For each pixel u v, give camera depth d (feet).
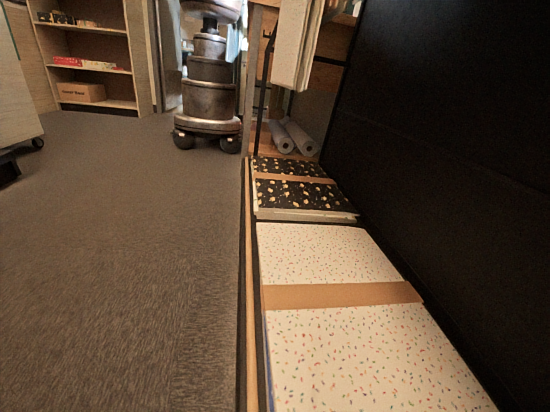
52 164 3.636
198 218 2.944
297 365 1.076
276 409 0.911
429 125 1.733
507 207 1.158
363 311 1.410
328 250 1.899
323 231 2.132
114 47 7.016
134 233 2.507
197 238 2.602
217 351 1.575
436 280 1.577
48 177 3.257
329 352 1.153
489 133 1.273
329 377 1.045
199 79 4.383
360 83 2.843
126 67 7.386
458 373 1.133
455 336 1.378
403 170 2.002
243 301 1.455
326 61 3.065
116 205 2.914
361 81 2.820
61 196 2.893
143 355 1.472
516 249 1.099
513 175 1.137
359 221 2.587
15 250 2.018
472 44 1.382
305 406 0.930
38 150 4.039
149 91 7.767
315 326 1.276
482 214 1.293
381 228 2.260
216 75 4.397
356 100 2.926
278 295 1.419
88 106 6.967
